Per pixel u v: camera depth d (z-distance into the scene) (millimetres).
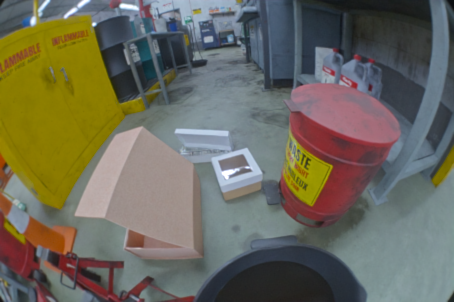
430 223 251
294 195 448
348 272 237
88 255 424
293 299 290
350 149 247
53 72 540
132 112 1443
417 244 237
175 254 424
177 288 366
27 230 242
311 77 1164
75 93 777
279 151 778
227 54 3727
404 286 154
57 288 244
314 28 1040
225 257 441
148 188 376
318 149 302
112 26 957
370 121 228
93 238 491
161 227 338
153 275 397
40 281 196
